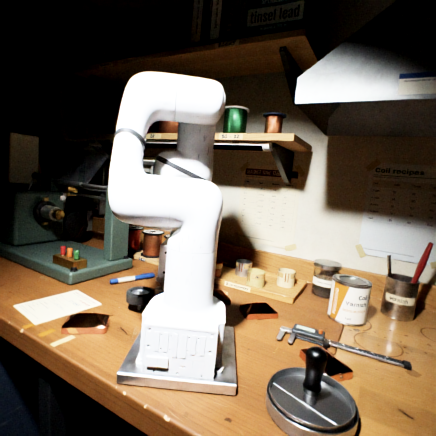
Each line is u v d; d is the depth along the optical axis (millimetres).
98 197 933
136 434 1153
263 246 1054
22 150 948
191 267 437
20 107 1739
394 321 707
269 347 547
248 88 1049
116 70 1083
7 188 960
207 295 457
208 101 495
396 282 714
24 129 1768
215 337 408
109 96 1239
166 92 483
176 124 996
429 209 806
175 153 594
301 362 507
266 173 1030
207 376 416
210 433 345
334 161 923
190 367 415
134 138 448
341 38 893
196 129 585
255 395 417
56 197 1012
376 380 474
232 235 1112
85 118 1402
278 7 764
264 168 1033
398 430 373
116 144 441
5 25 1699
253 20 795
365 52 541
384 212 860
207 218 433
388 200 853
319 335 574
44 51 1631
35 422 766
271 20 773
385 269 869
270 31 776
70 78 1401
